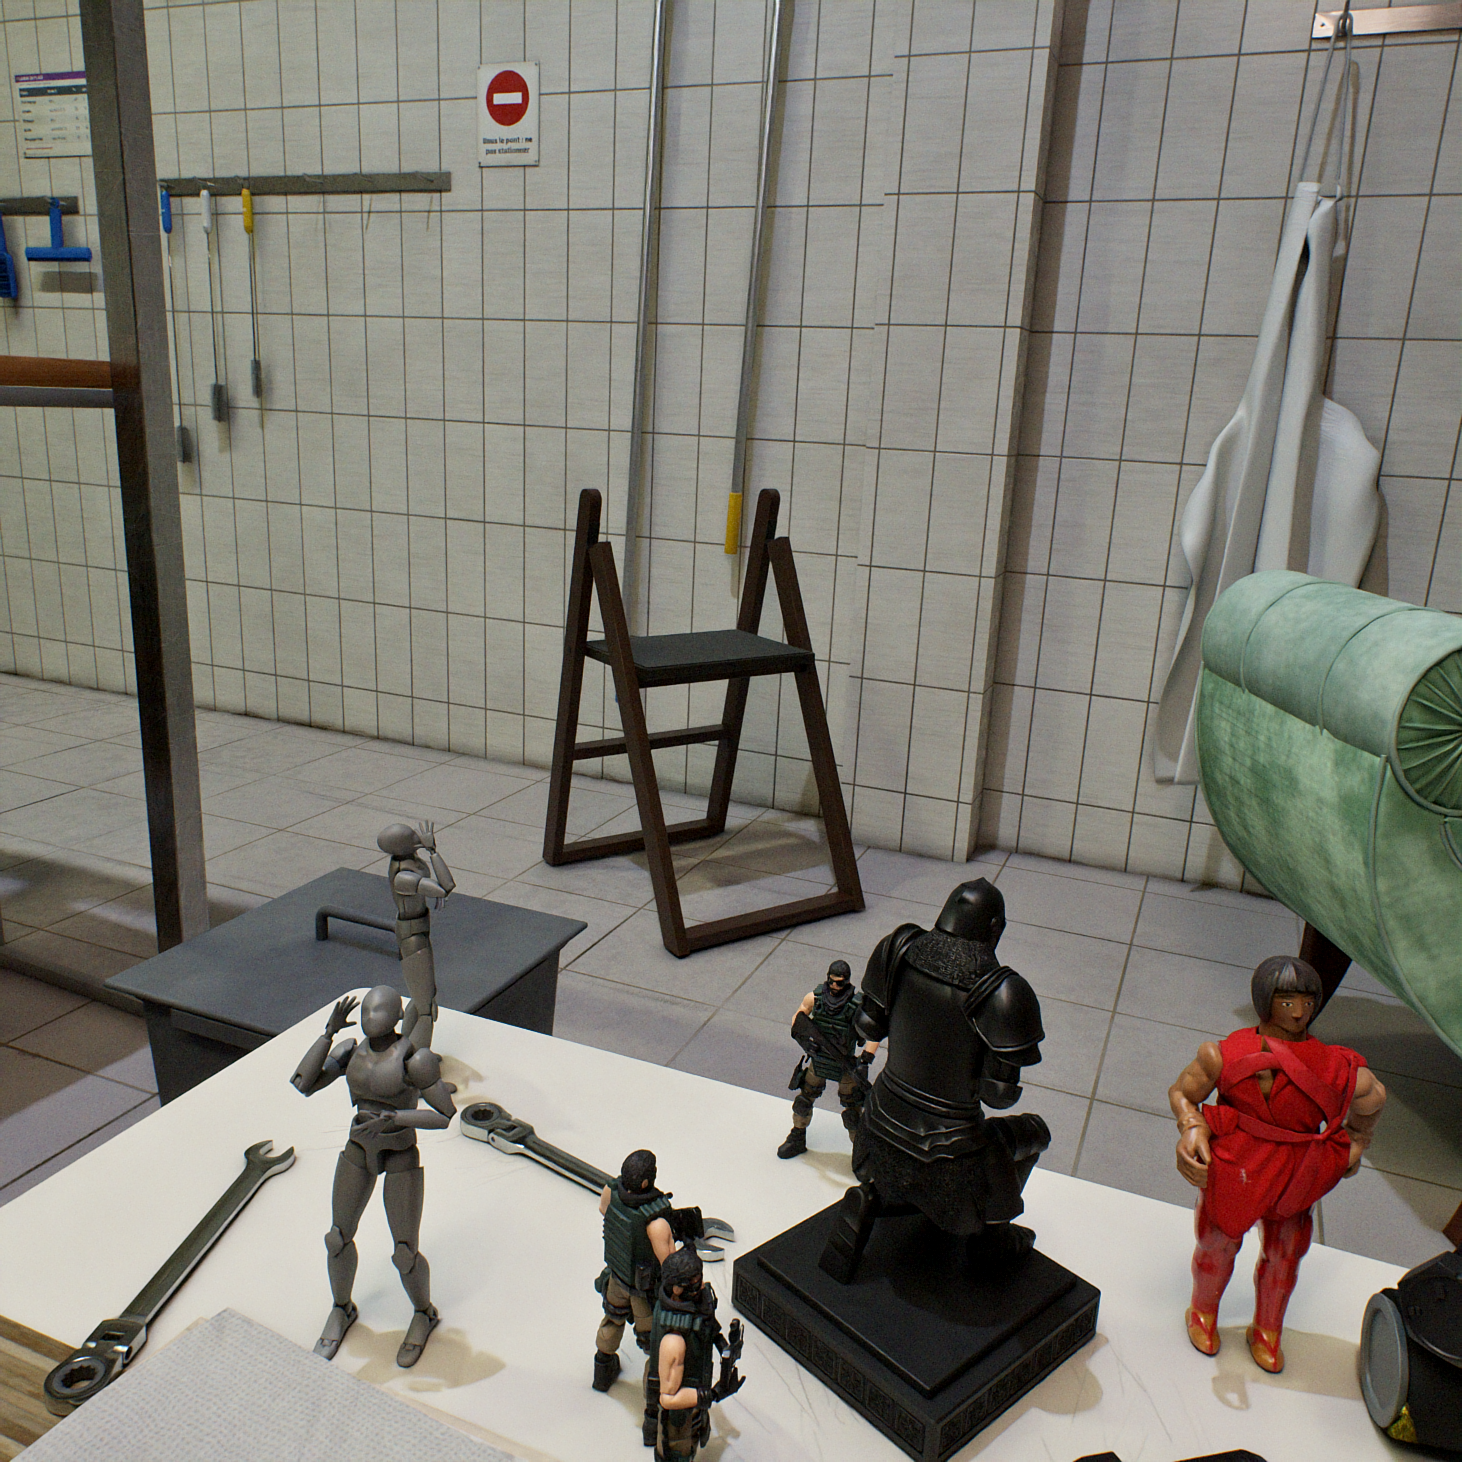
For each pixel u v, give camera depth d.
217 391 3.368
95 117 1.452
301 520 3.401
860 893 2.437
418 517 3.247
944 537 2.584
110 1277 0.495
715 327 2.813
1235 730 1.733
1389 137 2.239
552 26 2.807
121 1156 0.572
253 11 3.103
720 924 2.271
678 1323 0.361
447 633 3.293
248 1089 0.630
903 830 2.767
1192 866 2.662
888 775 2.751
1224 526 2.461
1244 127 2.323
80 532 3.739
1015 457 2.588
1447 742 1.344
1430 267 2.258
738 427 2.790
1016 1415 0.448
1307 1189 0.451
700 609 2.985
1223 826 1.891
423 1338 0.466
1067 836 2.755
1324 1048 0.451
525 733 3.266
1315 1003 0.447
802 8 2.586
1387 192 2.259
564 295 2.943
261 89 3.144
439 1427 0.426
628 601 3.003
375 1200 0.548
